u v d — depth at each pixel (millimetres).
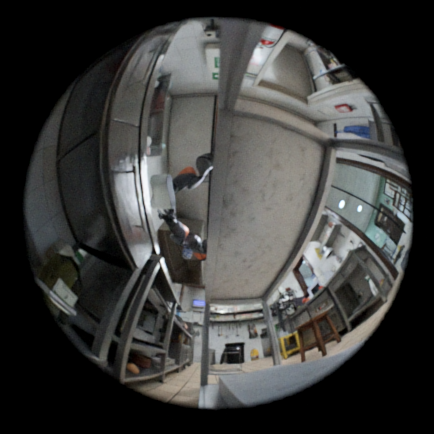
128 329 207
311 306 996
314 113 1163
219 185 323
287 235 446
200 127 1725
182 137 1793
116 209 272
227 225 421
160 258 597
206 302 627
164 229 1840
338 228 1245
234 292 631
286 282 2536
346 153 970
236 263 508
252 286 605
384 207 1442
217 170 305
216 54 387
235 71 85
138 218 398
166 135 1682
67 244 216
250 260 501
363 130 415
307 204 386
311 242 1944
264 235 442
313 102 860
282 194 371
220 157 291
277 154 315
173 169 2040
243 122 278
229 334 2021
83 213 288
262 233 438
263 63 484
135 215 377
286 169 334
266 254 488
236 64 71
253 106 226
